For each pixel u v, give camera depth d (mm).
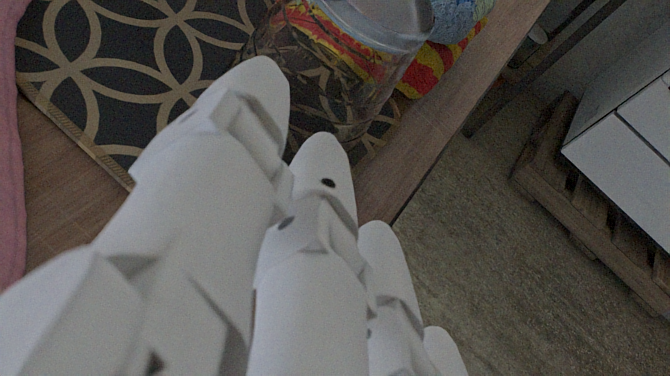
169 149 58
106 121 245
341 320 60
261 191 59
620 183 1545
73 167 230
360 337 63
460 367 102
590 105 1678
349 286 68
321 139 109
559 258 1599
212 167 53
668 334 1672
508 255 1495
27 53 243
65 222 217
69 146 234
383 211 305
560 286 1536
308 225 74
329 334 57
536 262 1538
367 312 74
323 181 89
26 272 201
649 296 1644
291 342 55
